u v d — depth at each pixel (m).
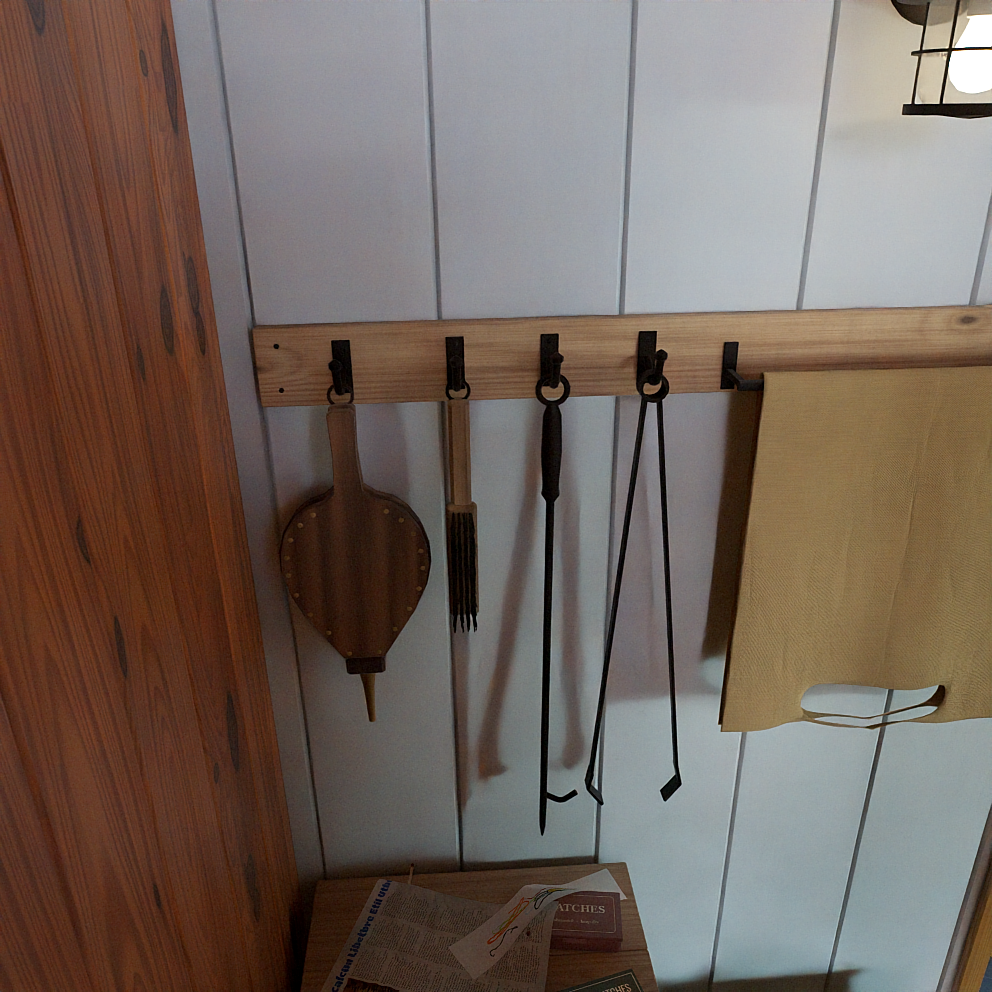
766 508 0.991
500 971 1.125
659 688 1.191
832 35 0.874
